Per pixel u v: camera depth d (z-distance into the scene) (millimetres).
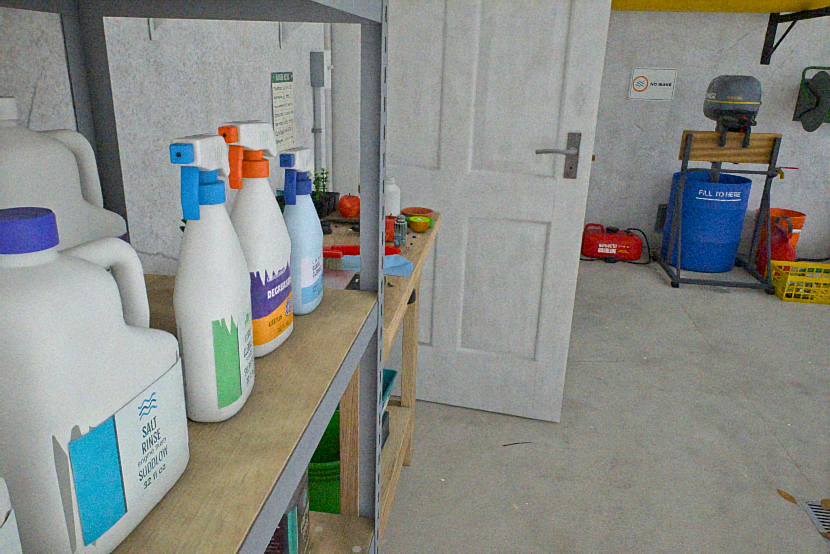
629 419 2434
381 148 865
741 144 3914
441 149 2182
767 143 3894
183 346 582
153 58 1107
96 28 906
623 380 2735
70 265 399
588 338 3144
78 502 411
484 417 2415
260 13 864
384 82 850
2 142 605
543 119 2065
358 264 1401
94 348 404
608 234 4445
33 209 398
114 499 440
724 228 4098
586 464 2151
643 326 3311
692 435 2342
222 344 585
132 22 1039
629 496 1999
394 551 1745
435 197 2239
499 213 2195
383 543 1772
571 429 2354
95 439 415
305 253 842
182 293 570
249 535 473
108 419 424
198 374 587
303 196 848
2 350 369
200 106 1290
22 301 364
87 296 395
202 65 1286
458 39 2056
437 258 2308
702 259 4177
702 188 4056
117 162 967
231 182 680
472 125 2135
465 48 2059
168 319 845
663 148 4526
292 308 863
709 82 4349
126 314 498
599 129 4548
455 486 2018
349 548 1037
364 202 929
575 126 2042
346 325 843
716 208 4056
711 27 4242
